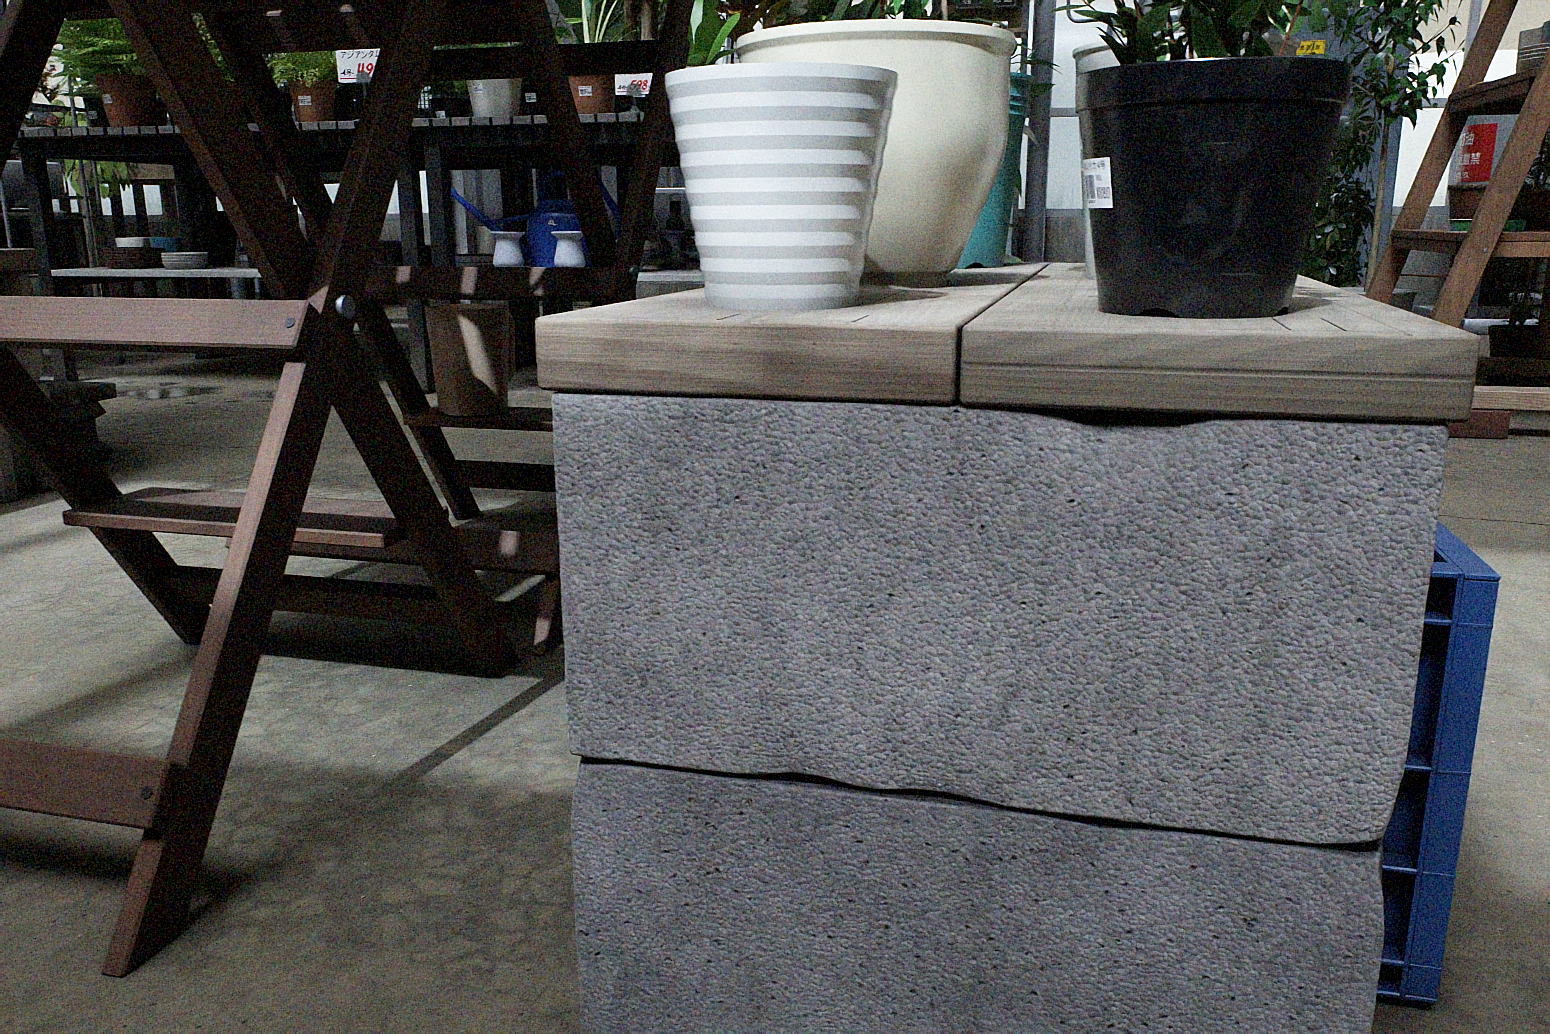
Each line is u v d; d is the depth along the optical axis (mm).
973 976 593
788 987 624
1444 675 671
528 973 764
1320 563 505
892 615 562
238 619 843
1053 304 636
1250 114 509
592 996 659
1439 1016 719
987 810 571
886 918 599
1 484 2039
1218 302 541
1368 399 484
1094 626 537
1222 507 510
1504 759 1056
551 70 1294
